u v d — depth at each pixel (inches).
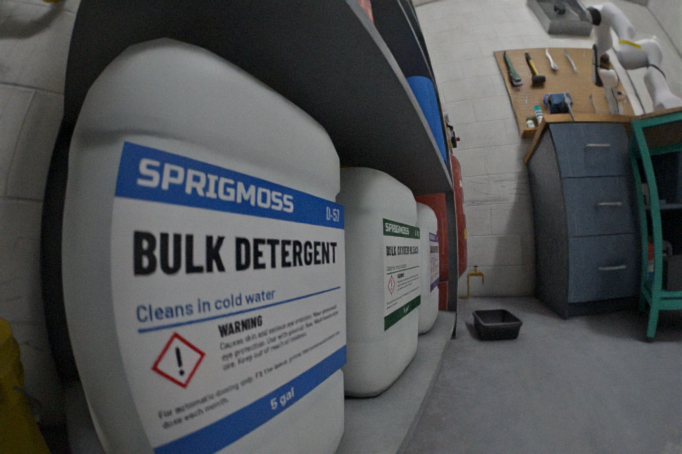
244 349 4.74
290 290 6.30
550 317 30.56
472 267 56.86
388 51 9.04
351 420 10.30
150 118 3.13
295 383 6.08
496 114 53.72
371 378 12.27
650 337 10.56
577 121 25.89
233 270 4.73
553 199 33.51
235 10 5.41
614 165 22.45
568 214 27.84
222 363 4.18
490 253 54.61
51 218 7.90
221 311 4.36
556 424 8.94
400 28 20.09
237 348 4.58
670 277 9.99
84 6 2.21
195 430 3.22
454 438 11.31
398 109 12.69
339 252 8.75
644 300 17.04
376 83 10.36
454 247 32.07
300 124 6.81
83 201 2.63
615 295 21.93
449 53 60.06
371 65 9.04
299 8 5.81
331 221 8.36
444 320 27.33
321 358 7.33
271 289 5.68
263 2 5.32
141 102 2.94
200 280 4.02
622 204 21.85
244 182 5.09
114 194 2.84
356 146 18.08
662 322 11.85
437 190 31.69
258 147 5.29
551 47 41.08
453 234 32.23
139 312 2.89
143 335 2.87
